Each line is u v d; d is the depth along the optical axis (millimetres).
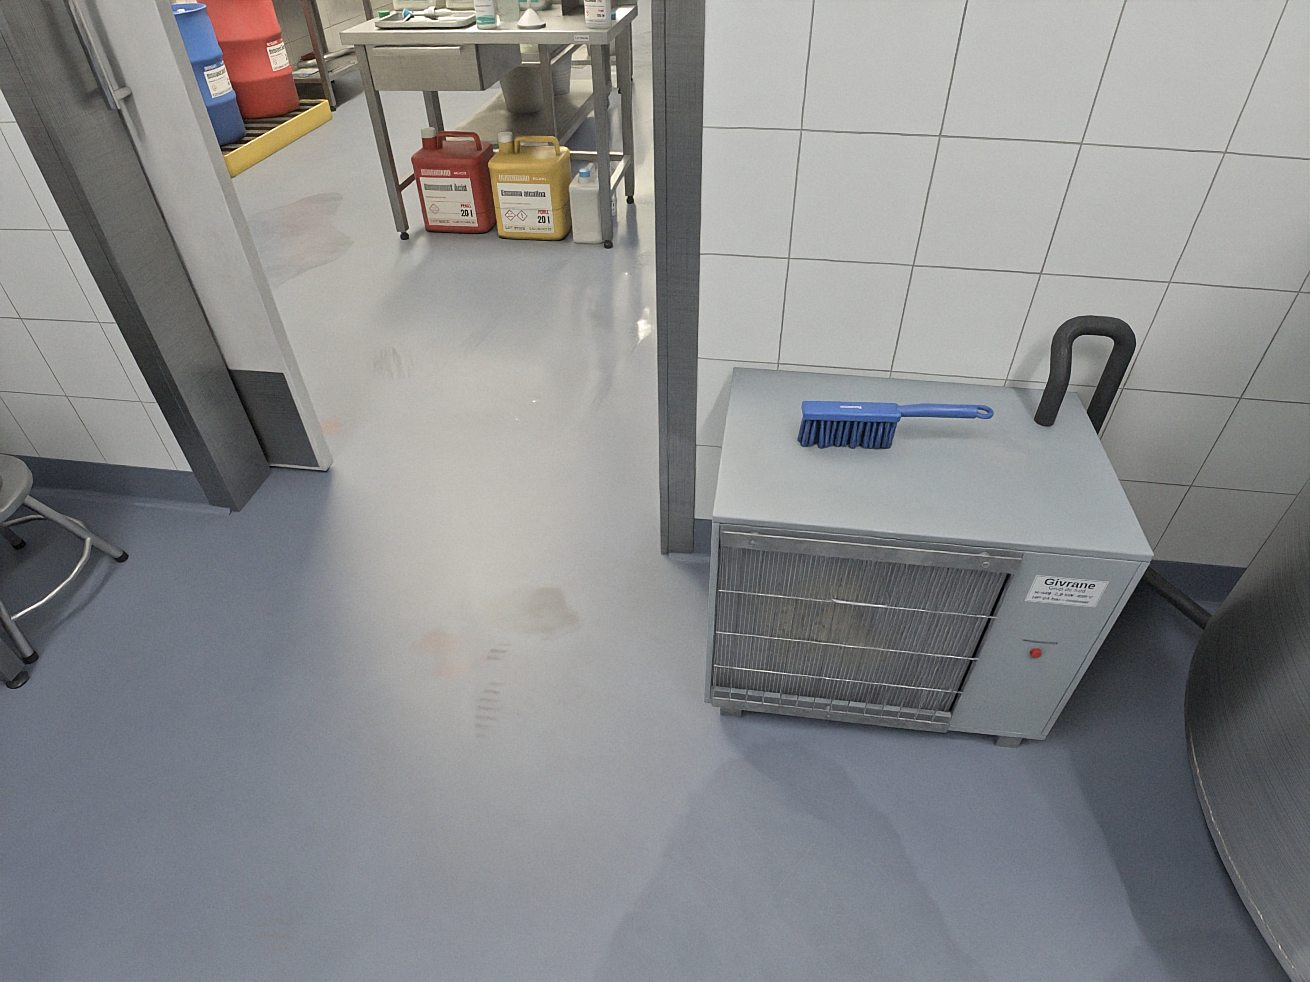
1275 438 1307
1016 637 1140
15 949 1097
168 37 1298
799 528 1060
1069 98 1020
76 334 1561
